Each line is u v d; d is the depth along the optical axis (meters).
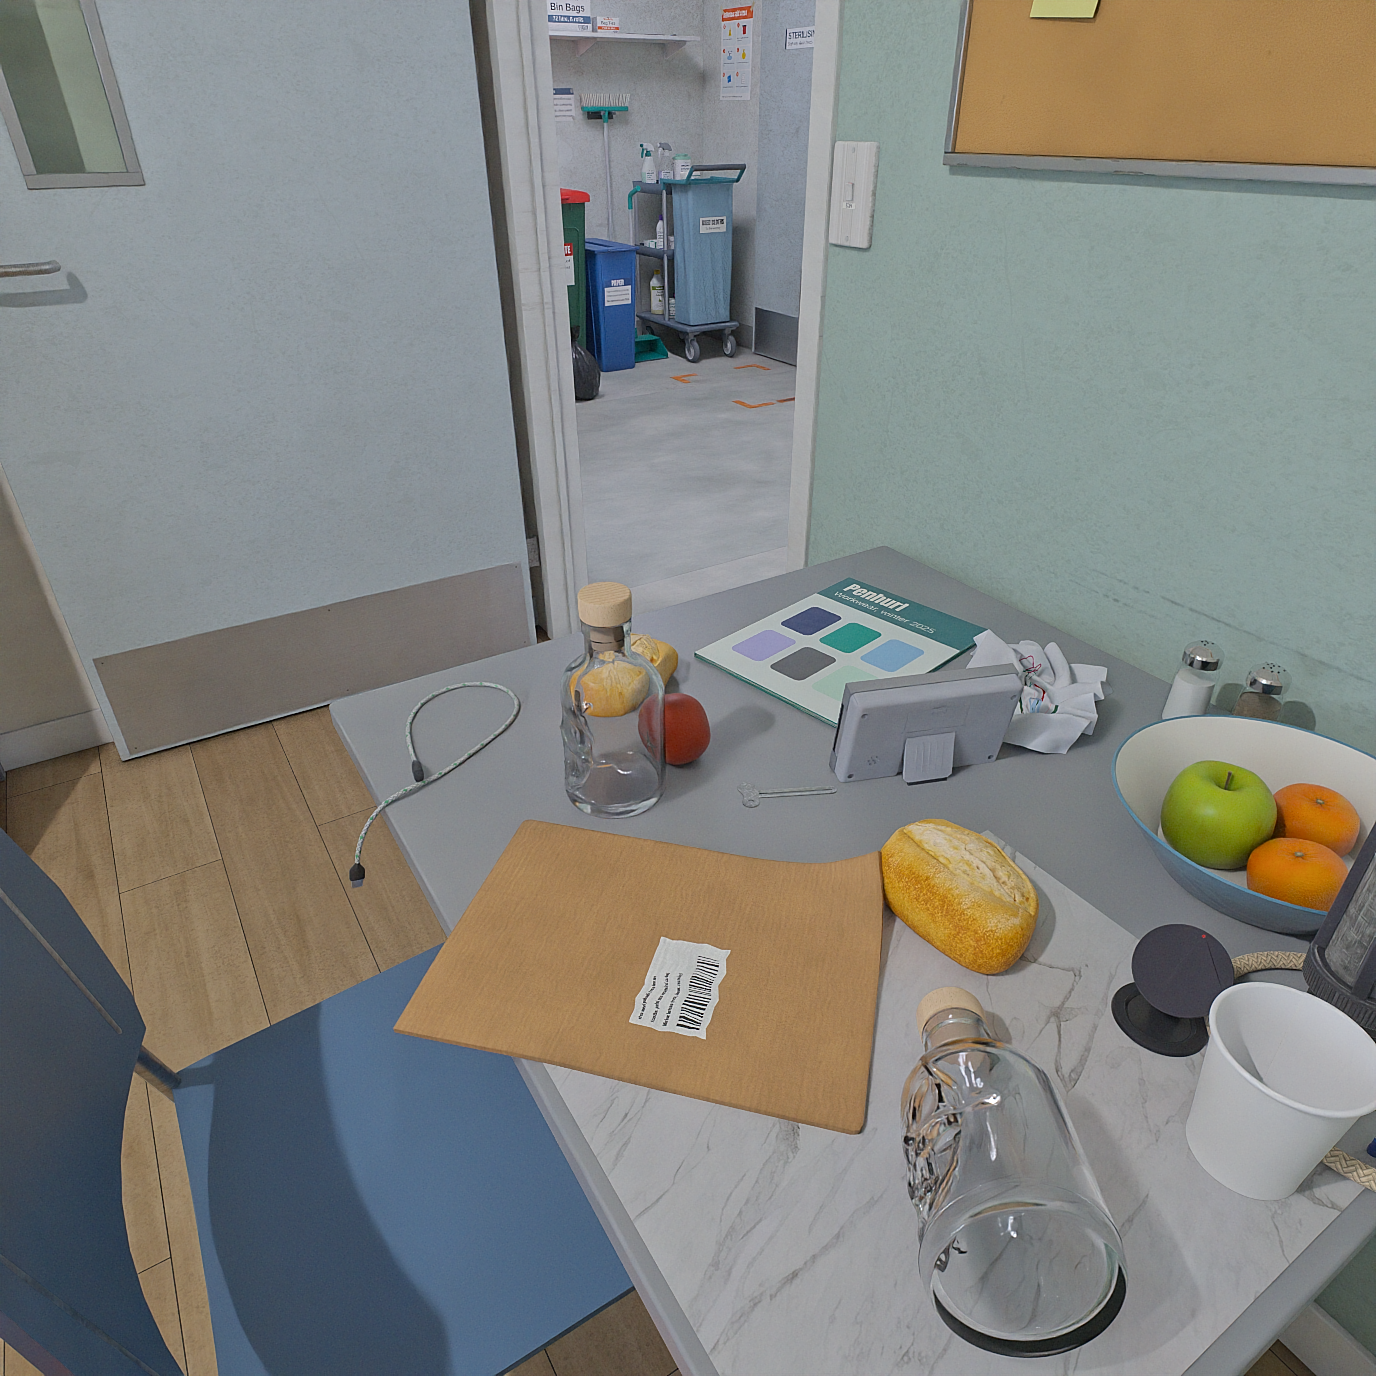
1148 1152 0.518
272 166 1.728
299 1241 0.762
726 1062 0.564
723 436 4.190
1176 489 0.915
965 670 0.778
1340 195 0.731
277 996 1.531
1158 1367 0.429
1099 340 0.939
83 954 0.762
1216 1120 0.489
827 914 0.662
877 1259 0.470
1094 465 0.985
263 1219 0.777
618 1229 0.485
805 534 1.438
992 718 0.788
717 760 0.837
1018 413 1.048
